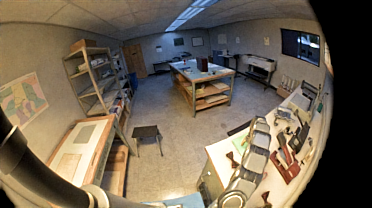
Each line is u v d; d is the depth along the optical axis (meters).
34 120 0.531
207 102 2.131
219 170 0.378
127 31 3.228
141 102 3.255
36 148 0.439
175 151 1.446
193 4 1.526
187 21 3.134
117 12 1.450
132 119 2.506
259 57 2.026
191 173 1.029
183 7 1.724
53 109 0.845
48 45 0.786
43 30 0.639
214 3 1.361
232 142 0.504
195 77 1.784
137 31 3.659
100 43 2.473
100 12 1.214
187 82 2.685
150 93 3.755
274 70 1.597
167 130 1.932
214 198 0.344
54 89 0.913
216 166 0.408
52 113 0.815
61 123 0.923
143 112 2.707
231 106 2.019
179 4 1.548
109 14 1.422
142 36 5.194
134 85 4.191
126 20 2.046
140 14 1.866
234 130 1.404
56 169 0.441
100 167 0.603
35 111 0.569
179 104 2.692
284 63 1.213
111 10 1.290
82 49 1.078
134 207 0.080
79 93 1.439
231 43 3.595
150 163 1.326
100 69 2.345
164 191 0.871
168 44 5.451
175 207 0.199
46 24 0.661
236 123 1.533
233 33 3.201
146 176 1.123
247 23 2.188
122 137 1.286
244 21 2.282
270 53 1.694
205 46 5.529
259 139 0.131
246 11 1.372
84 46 1.090
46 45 0.750
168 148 1.533
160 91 3.732
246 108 1.762
